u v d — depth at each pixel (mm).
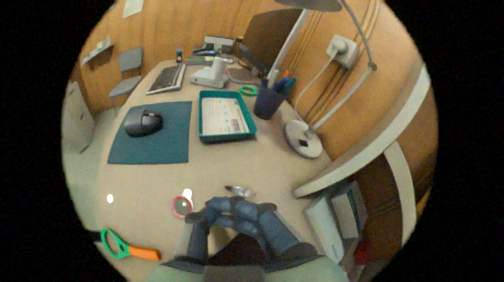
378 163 146
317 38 243
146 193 106
